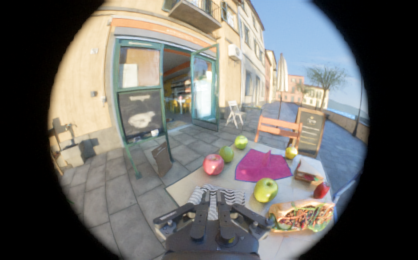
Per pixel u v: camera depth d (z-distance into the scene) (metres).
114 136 1.552
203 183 0.324
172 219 0.072
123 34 1.013
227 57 3.345
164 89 9.789
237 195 0.264
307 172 0.243
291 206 0.139
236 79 4.187
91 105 1.072
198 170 0.392
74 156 0.672
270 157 0.449
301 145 1.184
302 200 0.139
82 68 0.704
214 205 0.231
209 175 0.365
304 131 1.158
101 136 1.312
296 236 0.084
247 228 0.070
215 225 0.068
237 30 3.512
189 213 0.095
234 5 2.890
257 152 0.505
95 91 1.083
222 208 0.095
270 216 0.157
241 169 0.383
